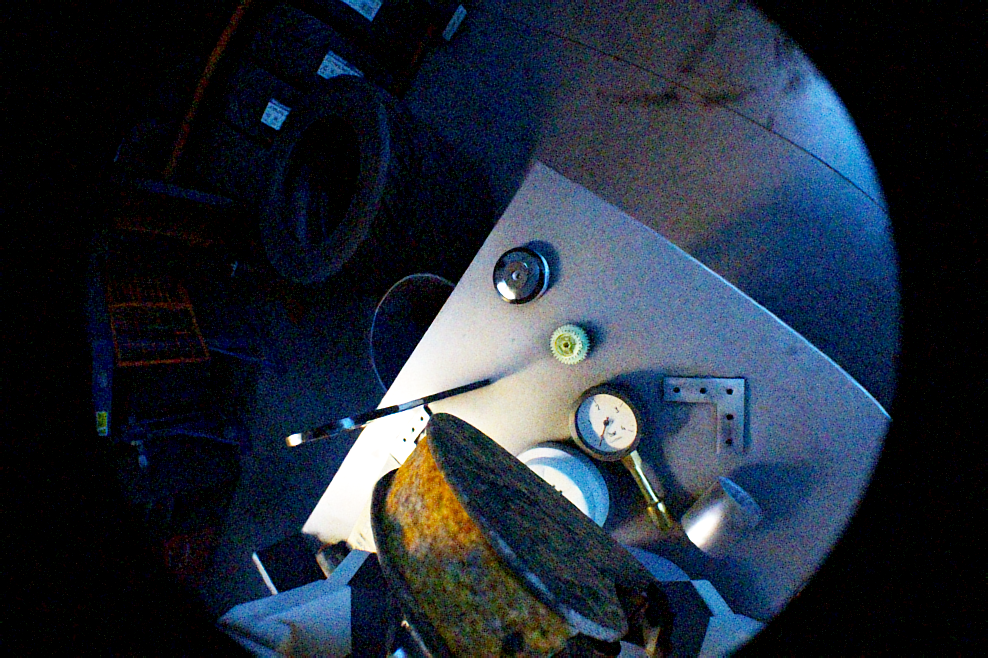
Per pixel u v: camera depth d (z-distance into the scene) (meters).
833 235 0.861
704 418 0.276
